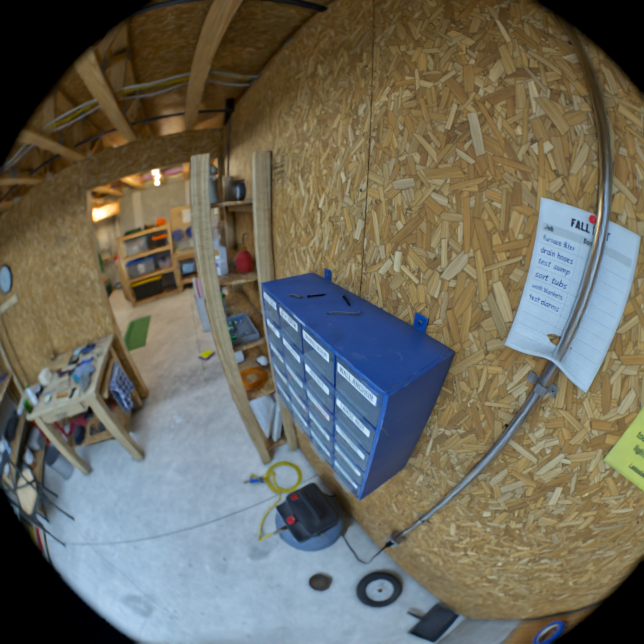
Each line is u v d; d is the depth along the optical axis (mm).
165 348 2530
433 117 244
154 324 3025
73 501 524
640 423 98
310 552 940
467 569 407
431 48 166
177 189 3521
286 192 679
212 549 825
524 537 254
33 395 481
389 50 216
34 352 730
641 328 106
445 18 99
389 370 314
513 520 284
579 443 187
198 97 674
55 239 703
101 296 1213
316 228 595
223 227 1436
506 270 255
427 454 474
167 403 1796
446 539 474
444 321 363
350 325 414
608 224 115
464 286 316
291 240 736
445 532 473
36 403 497
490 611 286
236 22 295
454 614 466
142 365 2188
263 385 1294
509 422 293
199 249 710
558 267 193
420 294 389
